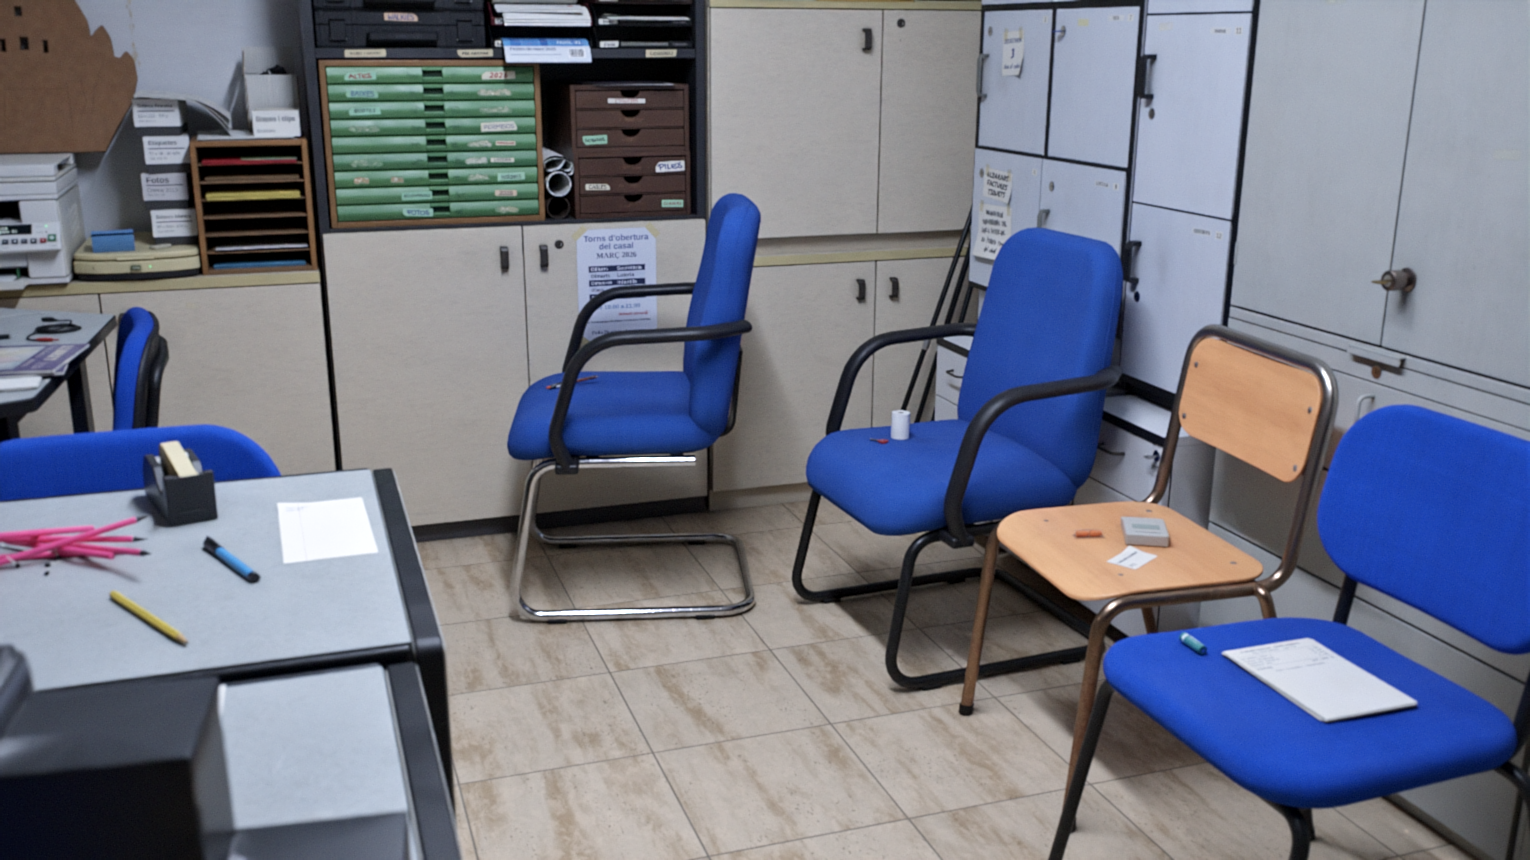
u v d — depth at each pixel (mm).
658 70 3892
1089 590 2297
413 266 3437
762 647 3046
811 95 3654
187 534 1593
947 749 2612
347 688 1218
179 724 712
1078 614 3227
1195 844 2307
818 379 3878
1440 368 2208
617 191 3587
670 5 3679
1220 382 2554
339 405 3468
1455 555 1874
